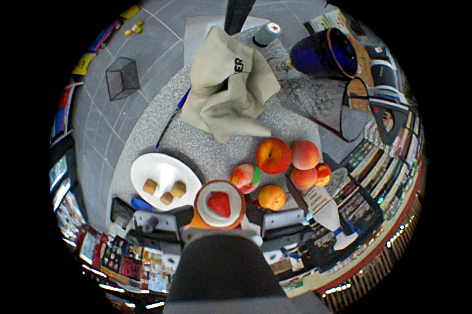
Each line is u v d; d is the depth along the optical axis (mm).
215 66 89
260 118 213
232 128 145
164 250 57
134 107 749
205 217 128
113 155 929
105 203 1347
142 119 167
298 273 1252
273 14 409
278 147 191
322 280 897
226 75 95
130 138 179
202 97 165
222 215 129
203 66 89
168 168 231
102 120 650
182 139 210
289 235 84
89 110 473
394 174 672
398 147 558
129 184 242
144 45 414
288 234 85
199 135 213
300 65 83
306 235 81
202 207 132
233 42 86
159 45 480
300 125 233
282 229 87
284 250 83
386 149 873
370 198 913
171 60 616
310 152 204
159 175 236
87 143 662
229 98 121
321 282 878
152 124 179
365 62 258
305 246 272
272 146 204
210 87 116
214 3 289
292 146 245
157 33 382
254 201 345
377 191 870
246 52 96
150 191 223
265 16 435
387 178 786
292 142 255
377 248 512
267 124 222
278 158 191
